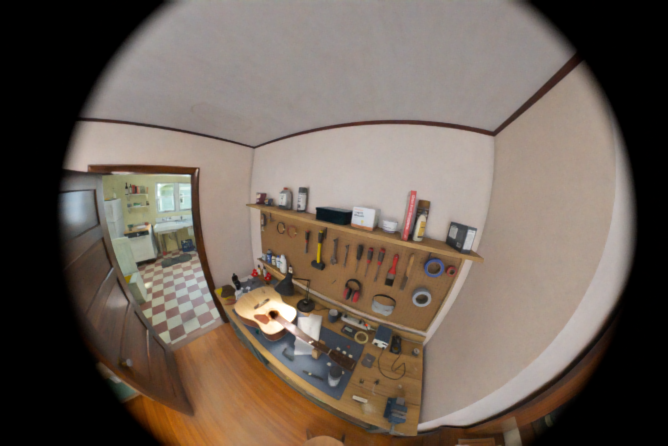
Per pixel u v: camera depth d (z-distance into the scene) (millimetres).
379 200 803
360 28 165
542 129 142
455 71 226
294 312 858
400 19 117
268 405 512
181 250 2315
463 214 600
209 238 1063
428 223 696
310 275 1093
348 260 906
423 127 614
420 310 727
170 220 2039
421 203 623
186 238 2530
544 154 161
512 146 313
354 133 800
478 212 558
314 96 522
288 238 1145
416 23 117
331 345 719
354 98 525
